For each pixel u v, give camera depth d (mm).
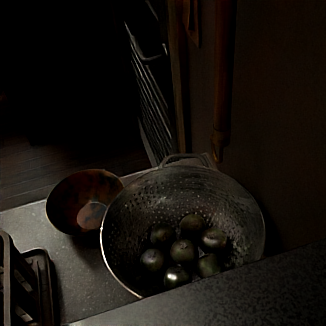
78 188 682
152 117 1475
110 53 1929
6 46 1749
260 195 531
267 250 568
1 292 533
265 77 412
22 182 2013
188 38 659
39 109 2043
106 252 504
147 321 235
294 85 358
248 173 553
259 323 227
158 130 1371
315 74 320
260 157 491
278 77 384
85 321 239
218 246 550
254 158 513
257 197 545
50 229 662
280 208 474
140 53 874
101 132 2223
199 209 613
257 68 425
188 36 655
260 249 483
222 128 497
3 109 2484
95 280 586
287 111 386
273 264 252
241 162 570
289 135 396
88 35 1826
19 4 1636
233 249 562
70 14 1730
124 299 561
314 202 384
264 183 503
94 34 1832
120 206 566
